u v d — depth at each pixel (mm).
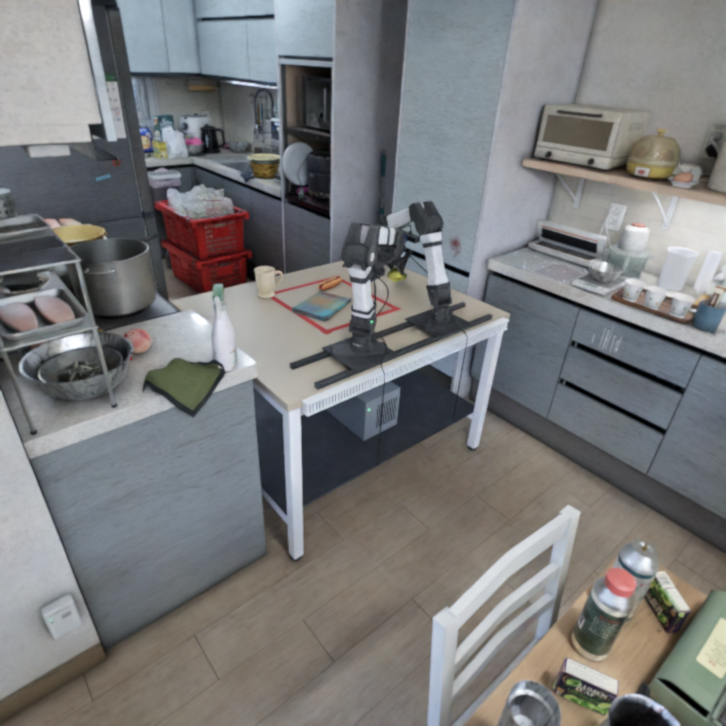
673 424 2020
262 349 1800
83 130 984
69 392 1243
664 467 2103
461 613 869
